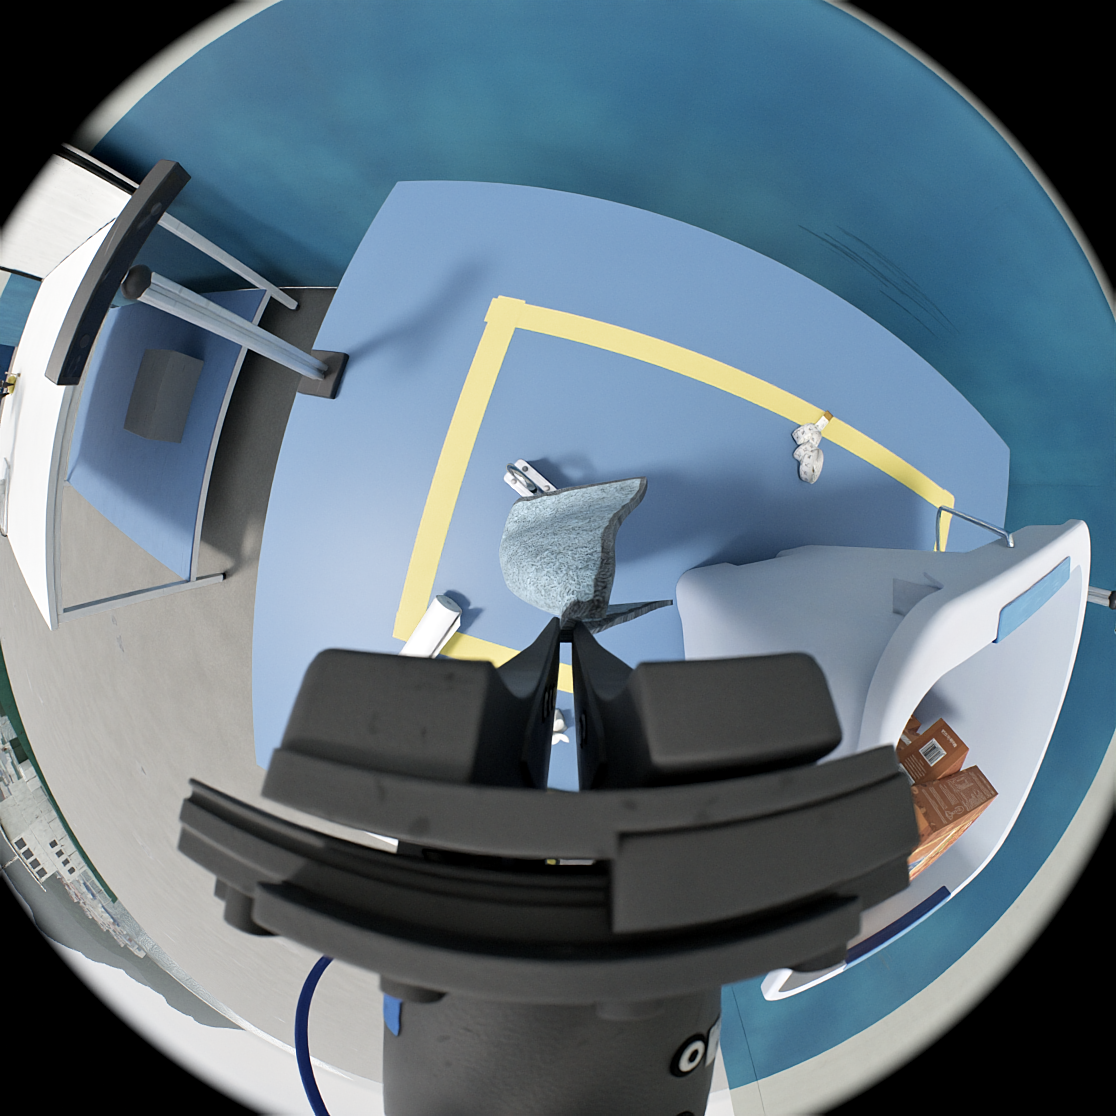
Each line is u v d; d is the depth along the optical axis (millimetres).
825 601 185
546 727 90
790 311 371
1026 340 217
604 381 398
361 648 447
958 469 369
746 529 406
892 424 375
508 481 371
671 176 427
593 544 152
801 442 385
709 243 368
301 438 424
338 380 407
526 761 53
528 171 503
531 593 159
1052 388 223
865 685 107
